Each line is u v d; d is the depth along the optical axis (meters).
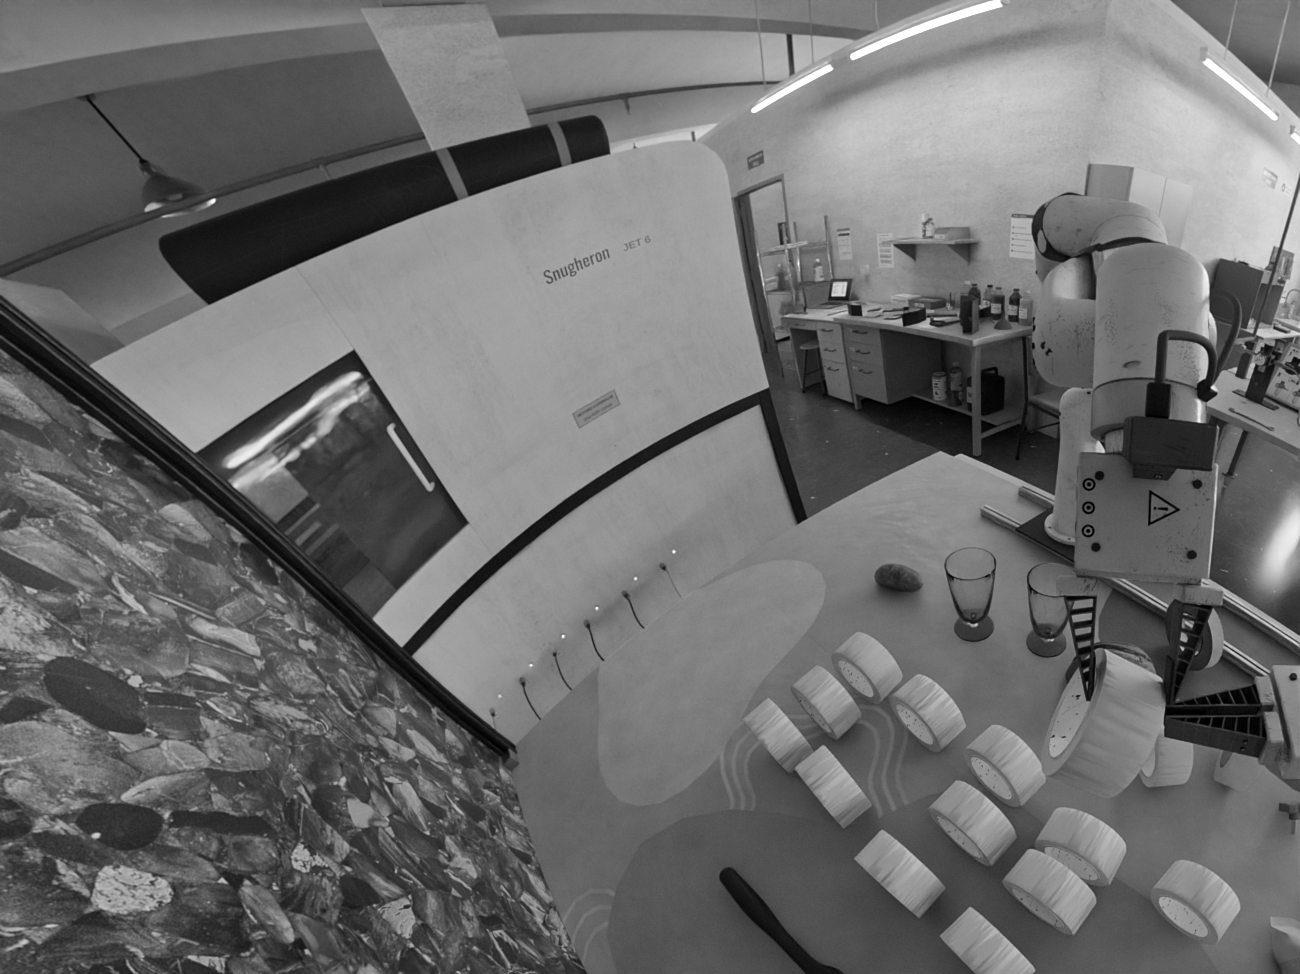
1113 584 0.918
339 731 0.180
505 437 0.547
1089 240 0.342
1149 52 0.868
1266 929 0.611
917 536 0.964
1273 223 2.744
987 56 0.951
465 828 0.377
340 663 0.199
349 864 0.148
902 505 1.023
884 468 2.675
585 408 0.689
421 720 0.361
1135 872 0.642
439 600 0.582
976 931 0.490
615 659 0.744
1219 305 3.015
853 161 1.823
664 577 1.209
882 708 0.739
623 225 0.428
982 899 0.606
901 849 0.524
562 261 0.384
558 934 0.463
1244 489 2.914
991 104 1.236
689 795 0.630
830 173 1.963
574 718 0.669
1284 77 1.795
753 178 2.170
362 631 0.248
